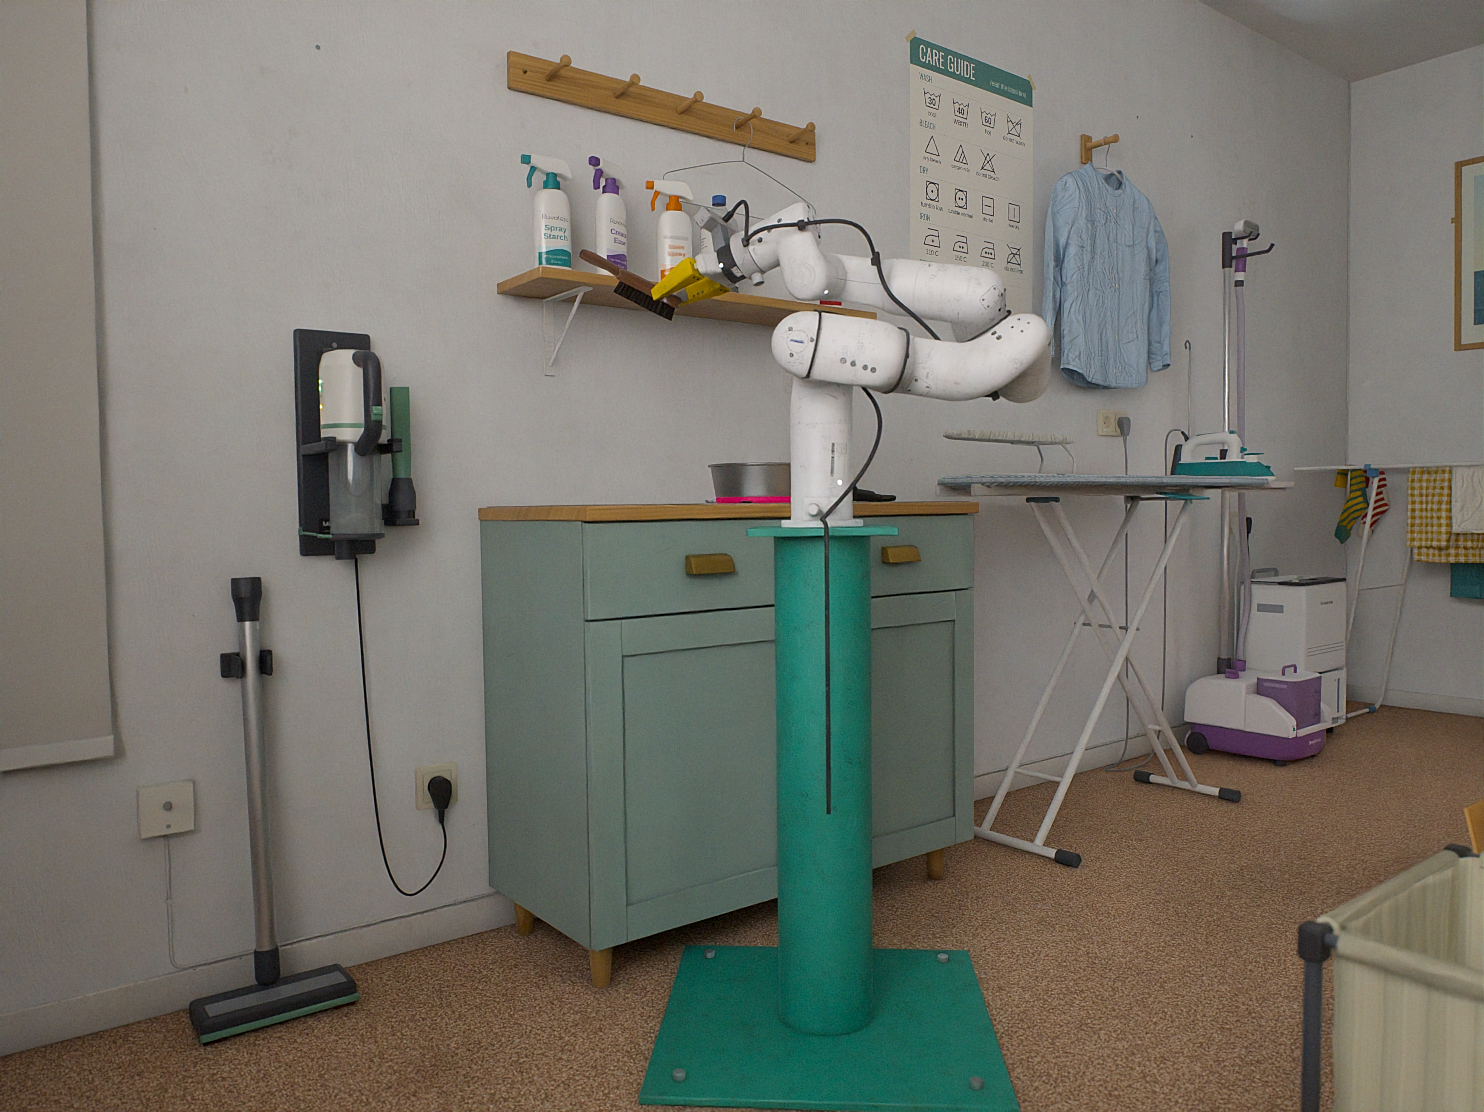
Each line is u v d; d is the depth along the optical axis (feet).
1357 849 8.141
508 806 6.512
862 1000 5.371
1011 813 9.256
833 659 5.218
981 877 7.676
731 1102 4.747
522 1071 5.088
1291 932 6.595
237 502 5.864
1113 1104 4.734
